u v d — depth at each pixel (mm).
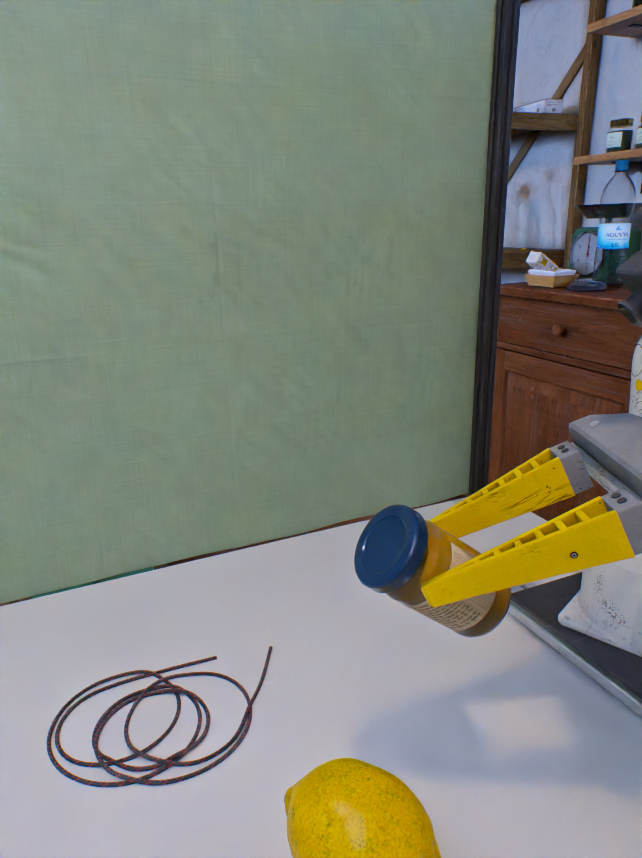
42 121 600
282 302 743
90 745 510
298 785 404
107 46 606
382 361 825
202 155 665
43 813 453
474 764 482
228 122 666
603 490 1753
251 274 719
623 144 1891
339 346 794
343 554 785
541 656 597
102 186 636
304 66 682
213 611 677
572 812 443
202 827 439
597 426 373
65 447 687
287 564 766
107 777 480
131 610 684
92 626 659
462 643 617
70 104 606
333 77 700
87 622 665
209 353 726
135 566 761
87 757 498
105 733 521
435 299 828
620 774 472
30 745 512
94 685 571
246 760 491
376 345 815
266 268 724
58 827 443
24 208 612
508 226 2549
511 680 567
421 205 783
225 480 777
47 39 586
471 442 911
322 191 729
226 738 512
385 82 725
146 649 620
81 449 696
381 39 710
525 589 639
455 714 530
